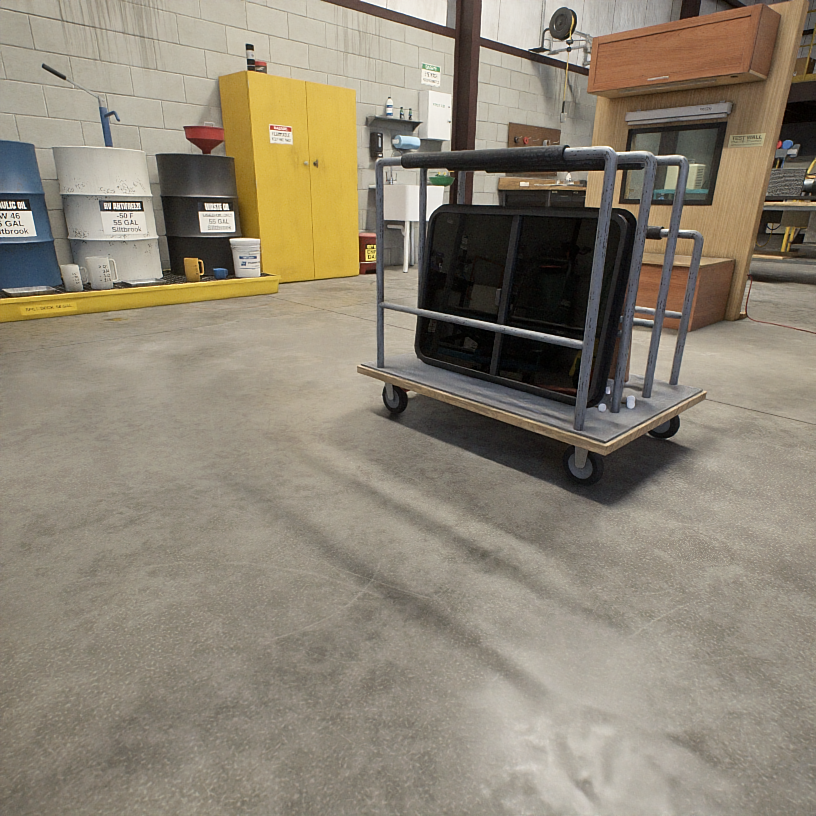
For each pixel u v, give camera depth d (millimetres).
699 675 999
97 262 3833
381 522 1443
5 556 1292
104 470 1691
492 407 1729
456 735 879
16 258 3698
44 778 811
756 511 1527
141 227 4173
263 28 5042
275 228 5065
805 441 1977
